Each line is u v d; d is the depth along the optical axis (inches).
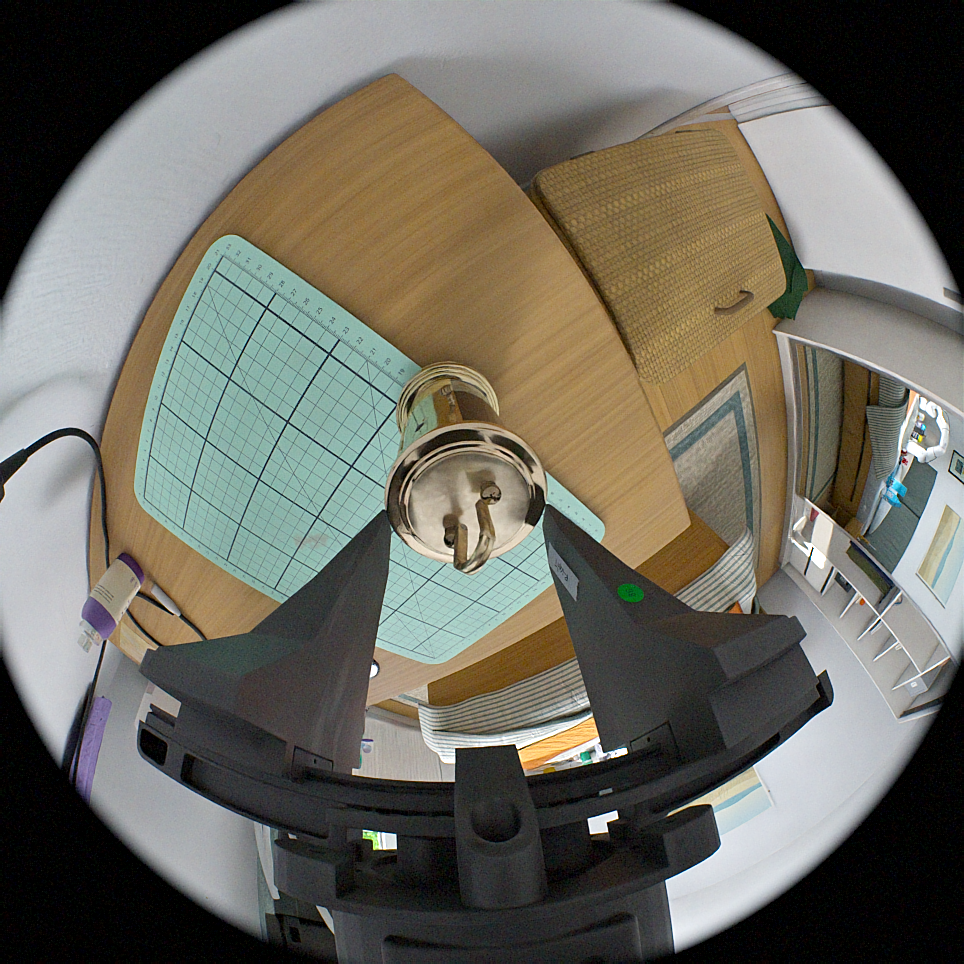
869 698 26.15
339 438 7.13
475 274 5.97
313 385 6.42
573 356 7.19
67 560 5.26
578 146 18.03
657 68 4.34
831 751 26.20
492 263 5.90
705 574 40.88
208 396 5.88
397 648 11.41
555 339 6.93
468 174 4.75
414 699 75.82
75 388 3.25
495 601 10.72
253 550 8.21
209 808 19.15
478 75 4.45
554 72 5.04
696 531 47.81
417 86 4.14
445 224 5.31
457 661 12.67
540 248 5.83
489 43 2.74
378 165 4.31
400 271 5.69
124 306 3.66
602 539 10.29
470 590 10.24
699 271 13.06
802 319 34.25
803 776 28.12
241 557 8.27
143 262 3.27
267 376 6.07
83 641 3.60
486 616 11.08
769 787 34.78
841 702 35.35
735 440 49.48
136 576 7.40
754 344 40.34
